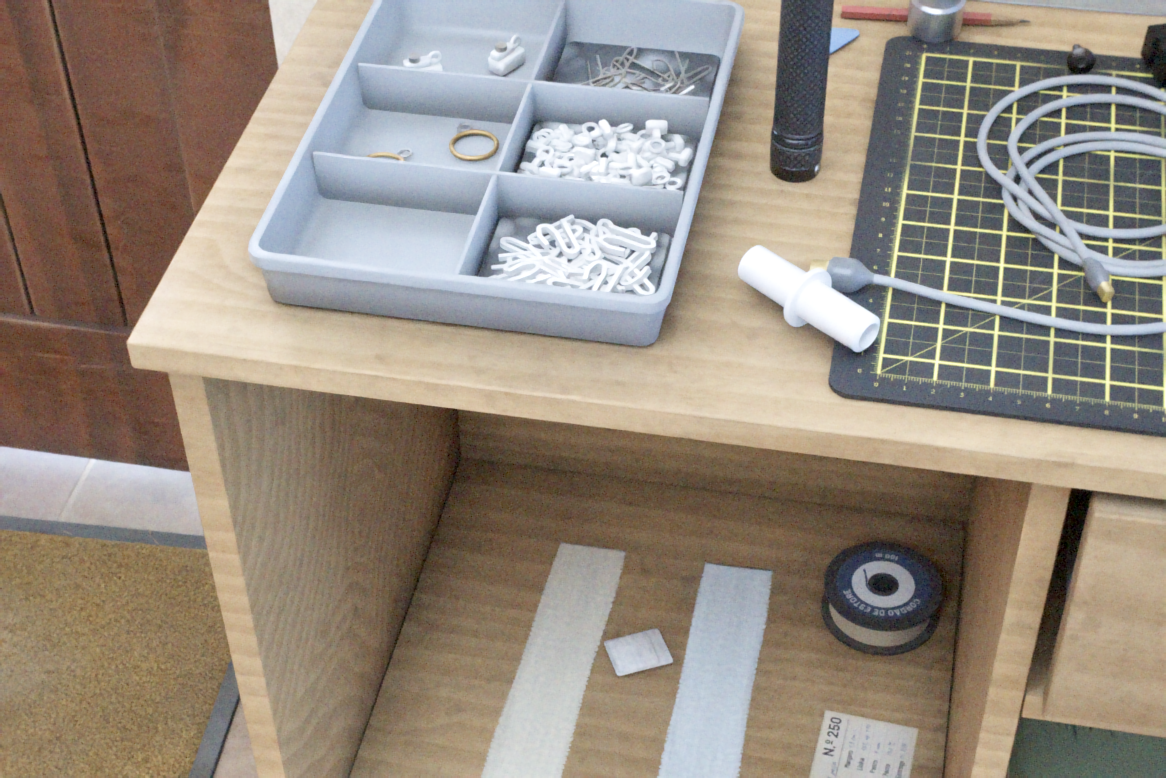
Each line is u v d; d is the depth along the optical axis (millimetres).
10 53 1628
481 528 1492
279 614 1125
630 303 887
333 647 1250
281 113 1057
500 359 912
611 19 1082
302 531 1149
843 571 1413
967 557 1400
